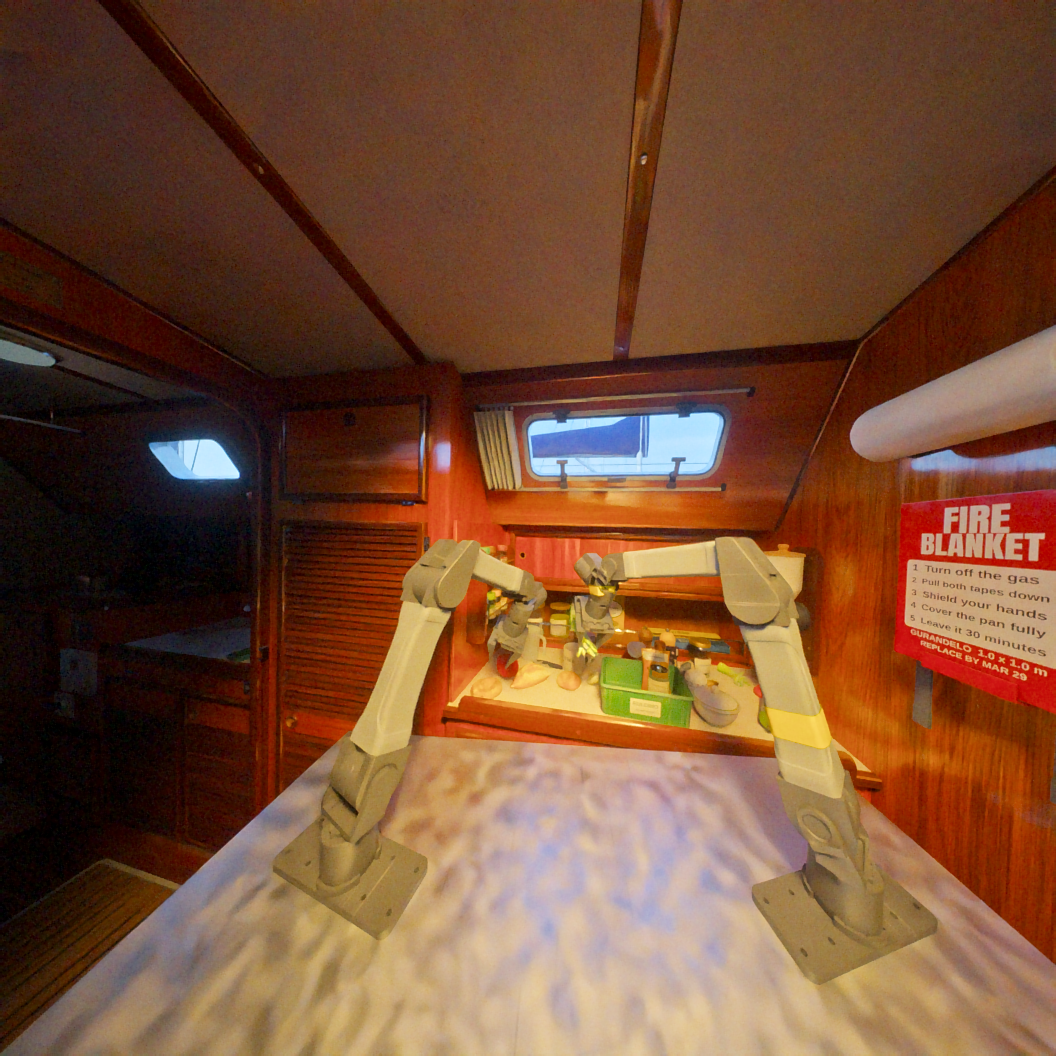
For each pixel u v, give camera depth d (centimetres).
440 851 36.8
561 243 46.1
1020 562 34.0
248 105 33.3
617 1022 24.3
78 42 29.6
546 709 66.5
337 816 33.8
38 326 49.5
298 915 30.4
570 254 47.6
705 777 49.3
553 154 36.2
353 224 44.9
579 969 27.2
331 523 79.2
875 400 57.3
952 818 43.2
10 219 46.6
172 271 54.1
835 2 25.7
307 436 81.1
